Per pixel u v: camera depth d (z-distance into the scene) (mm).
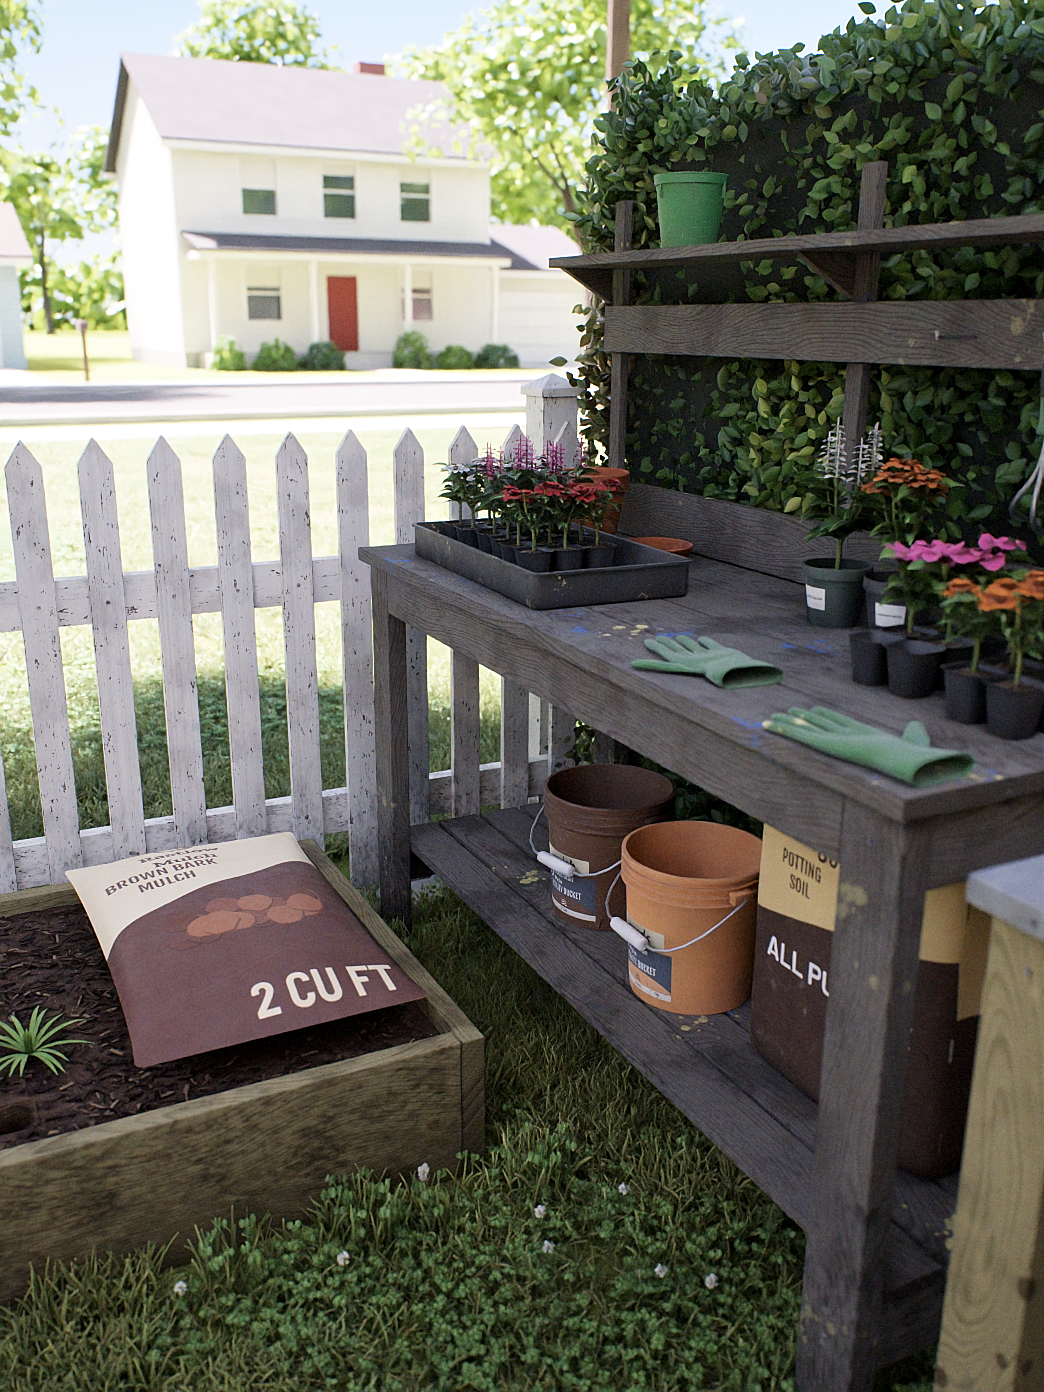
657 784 2285
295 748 2634
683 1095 1733
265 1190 1783
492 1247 1739
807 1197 1532
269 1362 1565
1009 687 1328
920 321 1793
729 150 2302
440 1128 1897
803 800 1336
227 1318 1614
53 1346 1573
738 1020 1923
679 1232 1759
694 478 2531
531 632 1822
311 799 2681
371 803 2750
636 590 1983
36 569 2307
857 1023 1302
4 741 3827
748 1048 1846
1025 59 1717
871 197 1874
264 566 2521
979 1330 1168
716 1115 1689
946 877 1246
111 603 2384
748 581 2153
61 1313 1633
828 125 2064
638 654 1673
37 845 2459
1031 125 1714
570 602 1938
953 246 1719
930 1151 1542
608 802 2345
